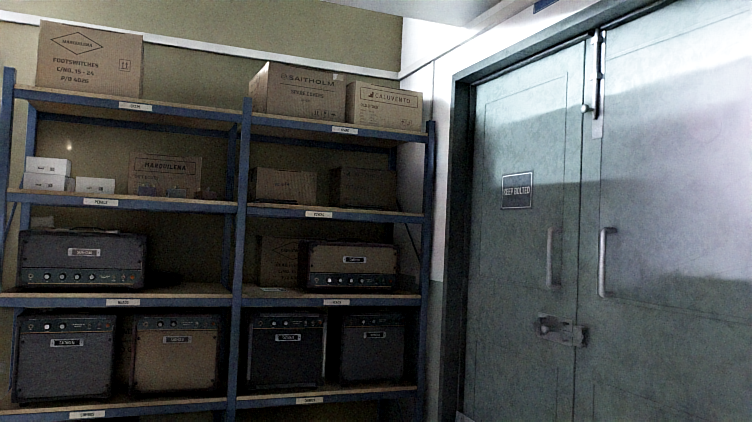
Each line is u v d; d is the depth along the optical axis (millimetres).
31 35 2532
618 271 1748
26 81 2521
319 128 2483
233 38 2850
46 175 2136
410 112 2691
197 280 2766
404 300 2613
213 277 2793
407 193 2997
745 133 1394
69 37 2167
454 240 2554
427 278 2657
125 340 2438
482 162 2508
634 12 1707
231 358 2330
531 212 2167
